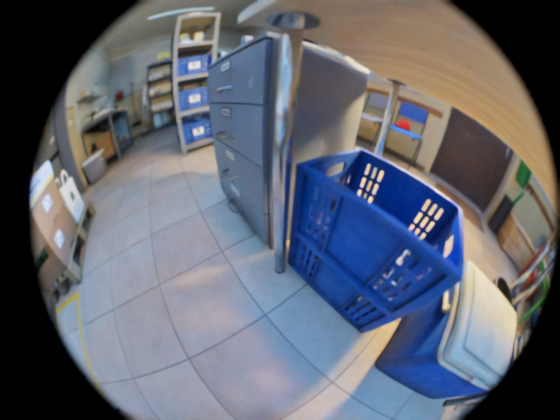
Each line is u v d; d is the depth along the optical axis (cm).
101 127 115.3
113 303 33.1
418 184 39.1
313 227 43.0
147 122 269.6
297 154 47.4
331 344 41.7
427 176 160.2
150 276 49.8
